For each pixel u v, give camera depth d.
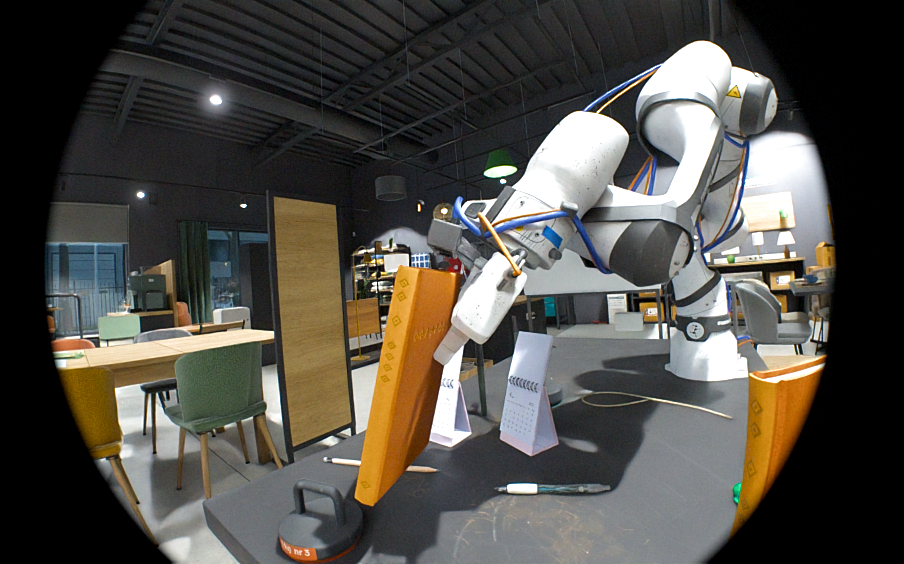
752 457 0.135
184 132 6.807
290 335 1.937
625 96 5.839
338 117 5.492
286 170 8.771
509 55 5.441
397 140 6.604
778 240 4.341
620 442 0.493
